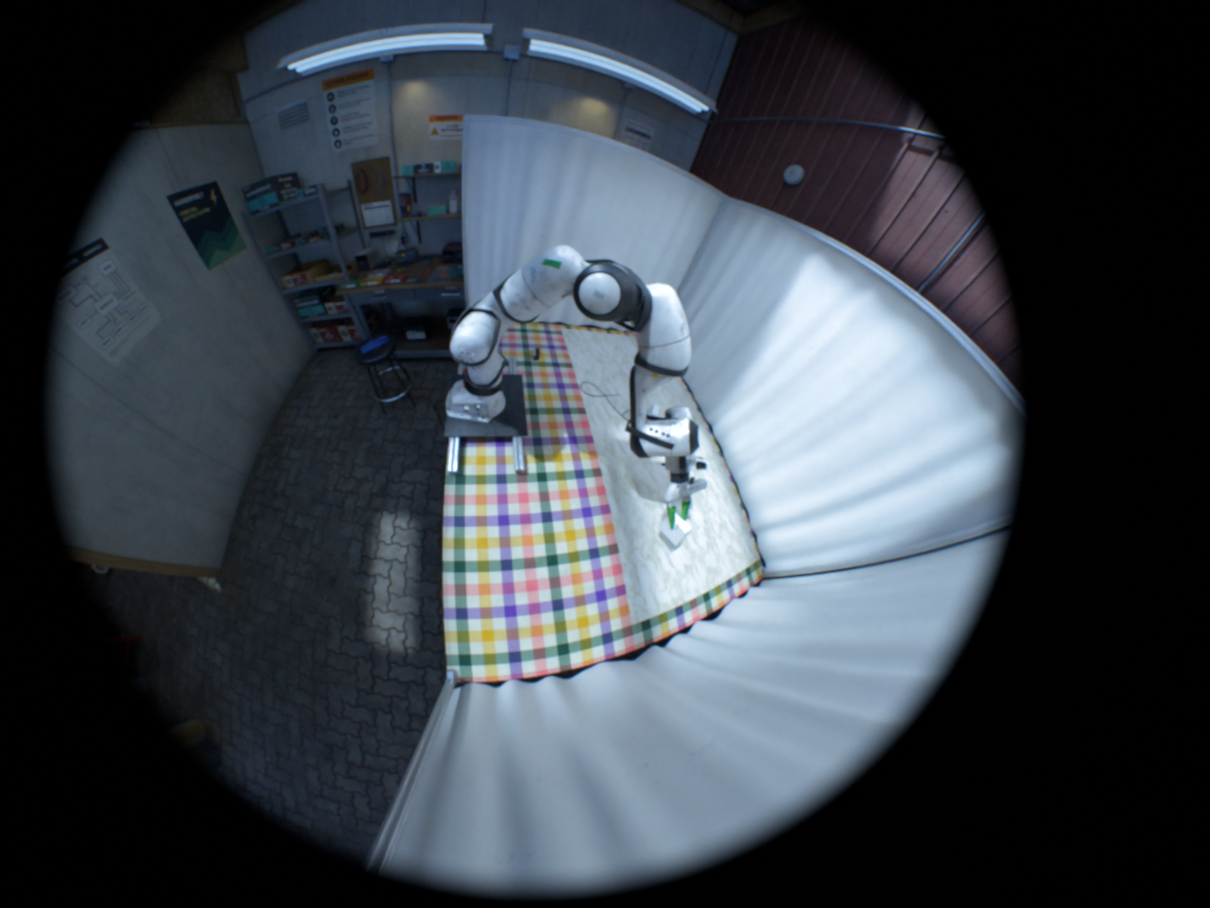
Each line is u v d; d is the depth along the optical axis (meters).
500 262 0.952
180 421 0.553
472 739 0.165
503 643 0.422
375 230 1.498
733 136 0.702
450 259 1.635
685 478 0.529
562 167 0.610
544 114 0.932
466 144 0.491
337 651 0.689
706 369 1.004
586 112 0.911
